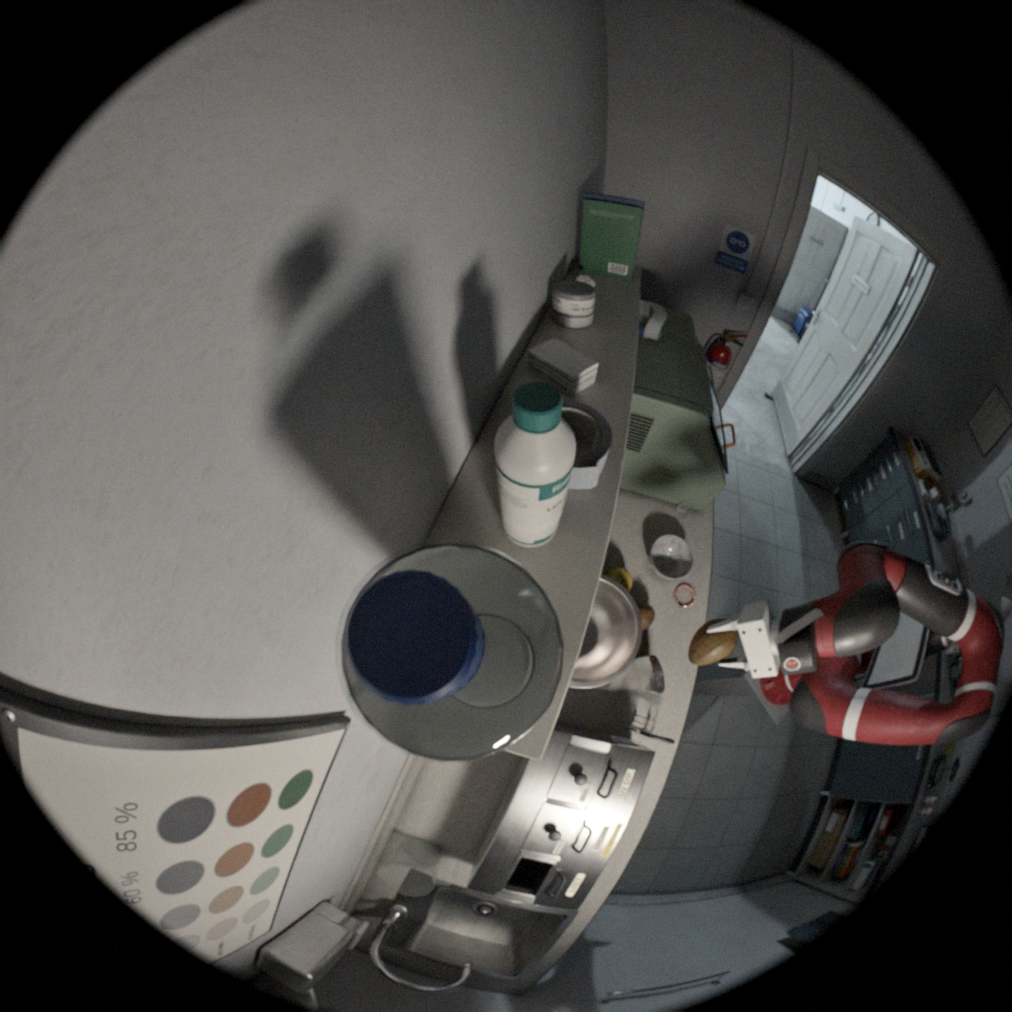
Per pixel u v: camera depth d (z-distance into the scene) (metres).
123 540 0.070
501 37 0.097
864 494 1.373
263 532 0.149
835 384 1.400
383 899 0.351
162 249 0.051
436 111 0.125
